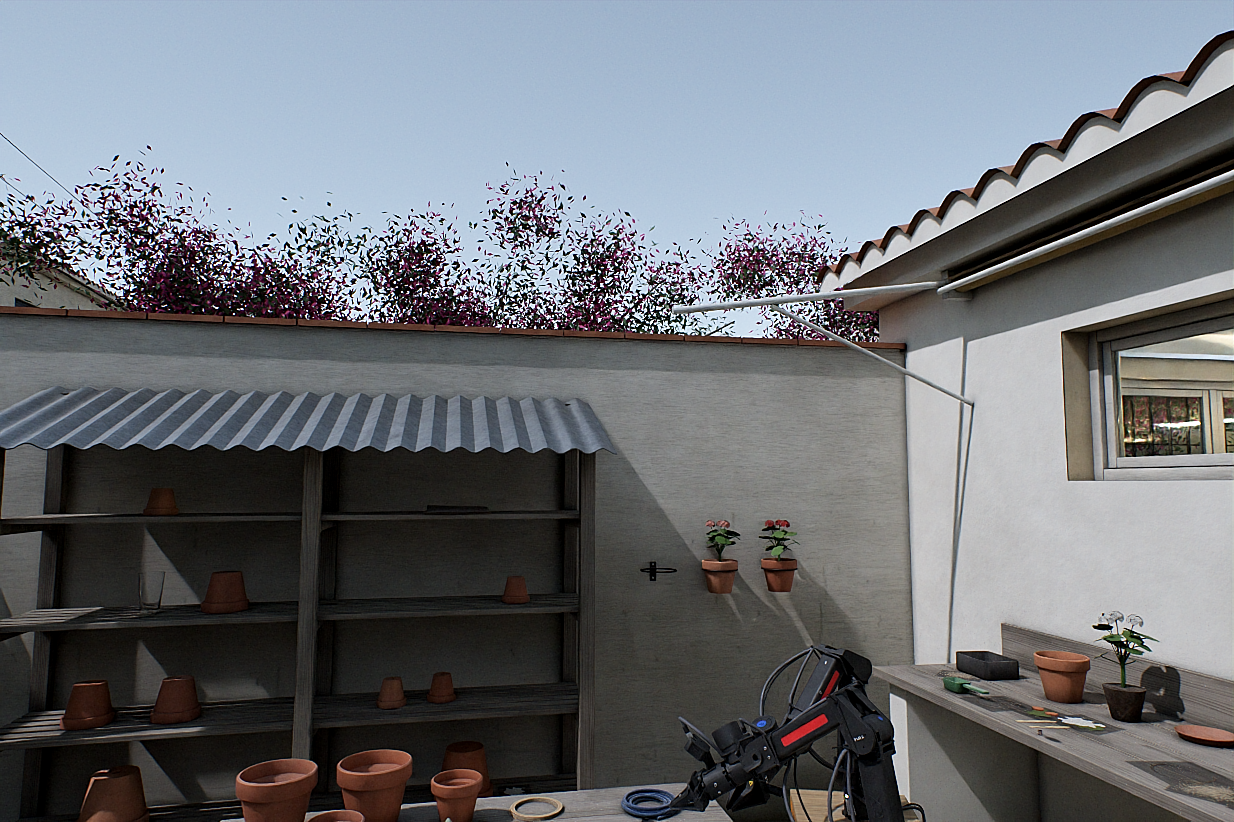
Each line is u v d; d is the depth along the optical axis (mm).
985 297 3643
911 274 3902
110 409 3218
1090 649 3003
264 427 3165
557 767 3749
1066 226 3109
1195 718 2594
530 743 3734
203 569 3524
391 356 3753
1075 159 2752
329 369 3694
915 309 4186
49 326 3486
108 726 3101
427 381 3776
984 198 3210
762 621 4002
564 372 3908
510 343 3867
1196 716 2590
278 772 1942
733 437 4051
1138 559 2825
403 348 3767
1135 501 2840
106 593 3444
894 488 4201
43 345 3475
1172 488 2700
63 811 3352
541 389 3879
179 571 3505
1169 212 2650
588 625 3273
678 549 3947
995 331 3572
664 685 3879
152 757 3429
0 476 2942
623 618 3866
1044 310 3284
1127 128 2548
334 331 3712
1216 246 2568
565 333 3899
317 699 3463
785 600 4034
